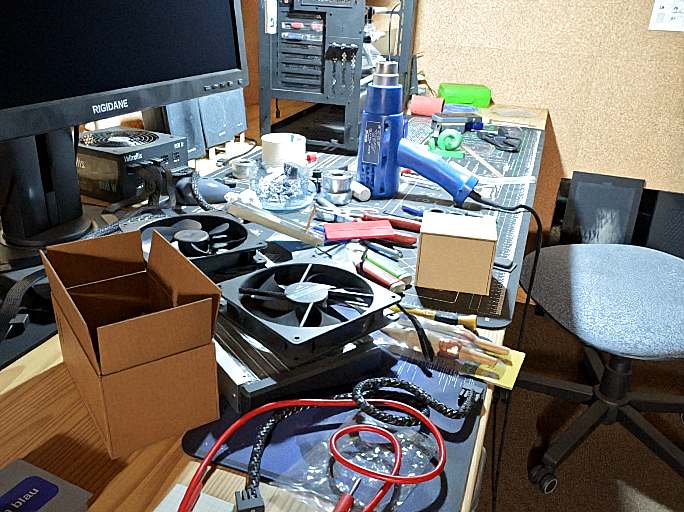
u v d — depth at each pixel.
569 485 1.457
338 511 0.403
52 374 0.554
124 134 1.064
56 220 0.795
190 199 0.977
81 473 0.445
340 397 0.523
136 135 1.060
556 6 1.925
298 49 1.268
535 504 1.397
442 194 1.100
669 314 1.286
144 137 1.101
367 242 0.850
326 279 0.669
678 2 1.809
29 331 0.609
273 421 0.487
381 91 0.998
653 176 2.016
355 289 0.650
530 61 2.011
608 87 1.962
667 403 1.596
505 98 2.082
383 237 0.850
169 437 0.480
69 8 0.628
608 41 1.913
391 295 0.604
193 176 0.957
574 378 1.872
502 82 2.065
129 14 0.707
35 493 0.409
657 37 1.865
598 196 2.070
